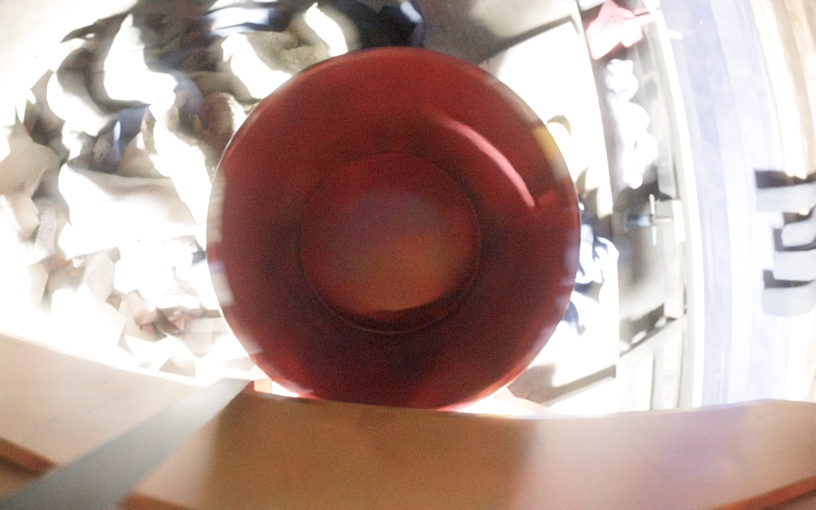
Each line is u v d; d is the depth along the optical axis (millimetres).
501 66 387
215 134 219
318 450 50
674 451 52
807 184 617
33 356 56
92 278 191
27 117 183
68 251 189
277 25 233
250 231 112
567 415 69
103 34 192
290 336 113
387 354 144
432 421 63
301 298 154
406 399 98
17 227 157
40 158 180
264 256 125
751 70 700
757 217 792
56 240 183
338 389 98
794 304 671
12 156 161
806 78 677
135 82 186
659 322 1959
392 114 130
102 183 172
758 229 796
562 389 475
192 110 203
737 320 920
